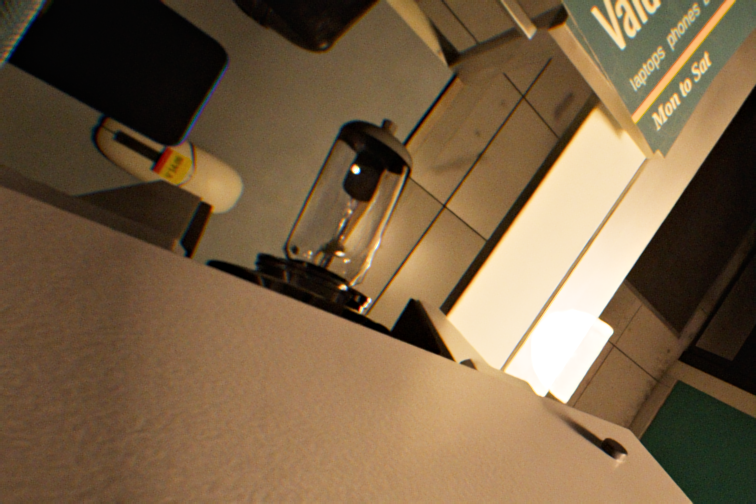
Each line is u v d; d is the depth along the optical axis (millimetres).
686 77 168
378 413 55
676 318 1543
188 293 51
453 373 79
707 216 1471
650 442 1512
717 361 1530
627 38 149
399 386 63
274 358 51
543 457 73
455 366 82
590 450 89
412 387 65
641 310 1440
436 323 123
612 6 143
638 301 1420
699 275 1541
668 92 166
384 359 67
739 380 1437
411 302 131
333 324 66
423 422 59
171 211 83
